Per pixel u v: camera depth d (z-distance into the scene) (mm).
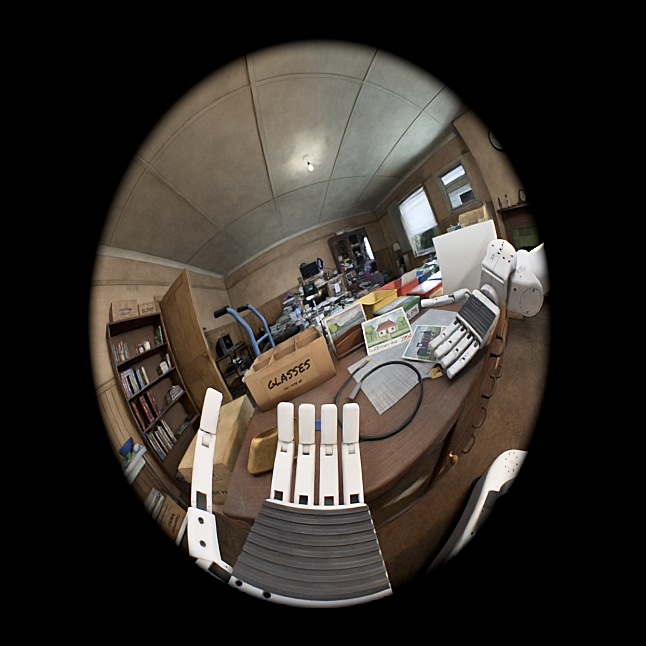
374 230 4256
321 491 66
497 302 97
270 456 189
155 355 849
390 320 383
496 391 322
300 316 3537
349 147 1318
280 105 465
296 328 1347
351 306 468
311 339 419
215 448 247
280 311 4100
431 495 259
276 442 219
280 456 87
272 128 712
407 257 3538
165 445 461
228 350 2399
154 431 416
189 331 1244
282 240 3816
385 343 357
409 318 409
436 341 188
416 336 304
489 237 120
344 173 1964
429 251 2697
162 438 464
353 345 432
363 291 3654
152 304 795
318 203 2784
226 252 2632
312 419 101
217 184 1002
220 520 302
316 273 3873
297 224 3371
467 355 132
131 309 425
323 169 1726
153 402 535
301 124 786
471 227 171
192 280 2071
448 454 164
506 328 268
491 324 103
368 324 417
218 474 194
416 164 1656
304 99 463
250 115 439
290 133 870
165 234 870
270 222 2654
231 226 1976
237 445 298
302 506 52
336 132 1005
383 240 4353
